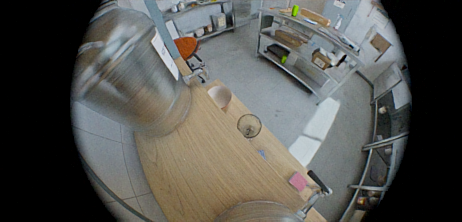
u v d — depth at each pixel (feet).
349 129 3.545
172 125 0.709
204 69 0.930
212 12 6.719
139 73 0.354
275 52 5.110
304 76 4.434
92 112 0.371
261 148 1.582
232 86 4.854
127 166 0.486
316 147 3.338
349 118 3.823
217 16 6.223
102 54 0.175
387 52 2.865
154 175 0.565
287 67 4.720
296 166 1.398
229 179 0.593
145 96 0.425
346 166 2.757
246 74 5.229
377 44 3.175
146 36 0.341
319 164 2.998
